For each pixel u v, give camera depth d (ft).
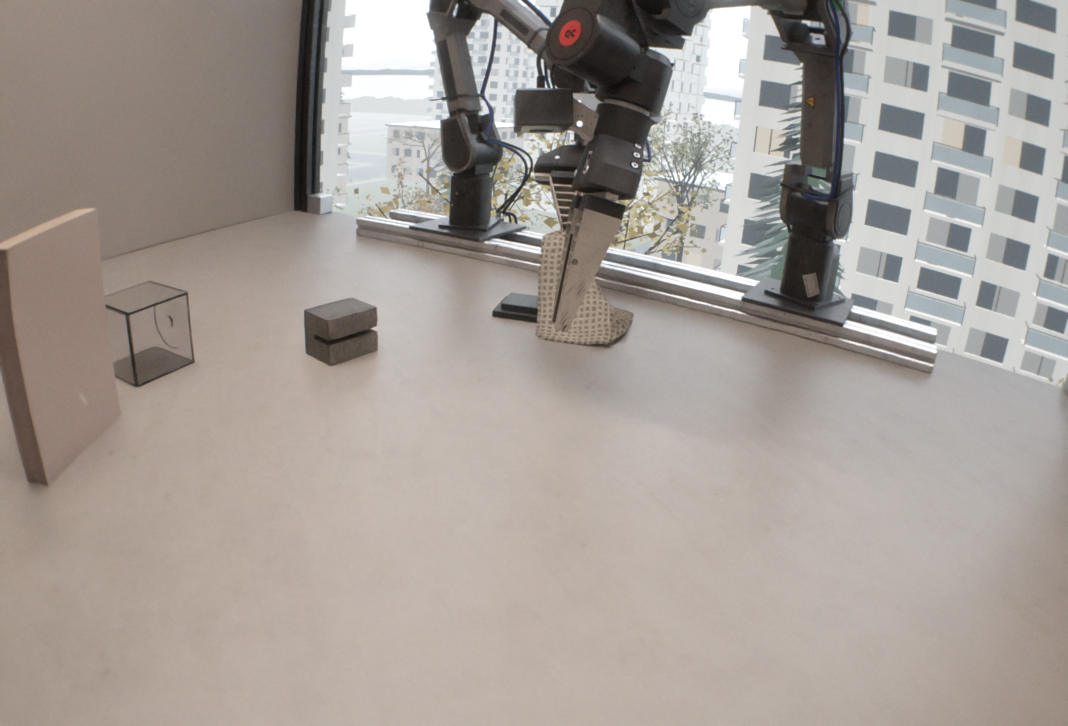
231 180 4.026
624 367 2.471
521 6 3.232
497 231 3.708
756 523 1.656
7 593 1.114
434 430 1.961
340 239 3.868
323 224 4.207
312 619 1.245
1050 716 1.023
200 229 3.930
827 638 1.287
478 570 1.435
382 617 1.277
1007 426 2.273
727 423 2.137
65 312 1.523
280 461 1.738
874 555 1.546
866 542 1.595
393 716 1.060
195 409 1.940
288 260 3.429
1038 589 1.401
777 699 1.140
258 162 4.172
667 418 2.138
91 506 1.444
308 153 4.368
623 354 2.581
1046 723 1.008
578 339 2.648
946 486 1.855
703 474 1.853
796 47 2.538
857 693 1.144
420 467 1.780
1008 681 1.132
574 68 1.743
